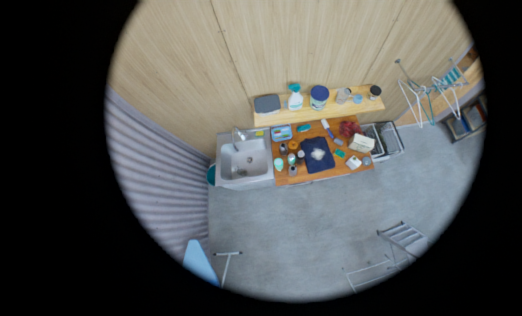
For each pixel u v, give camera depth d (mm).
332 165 1538
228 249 1900
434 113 2909
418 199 2215
